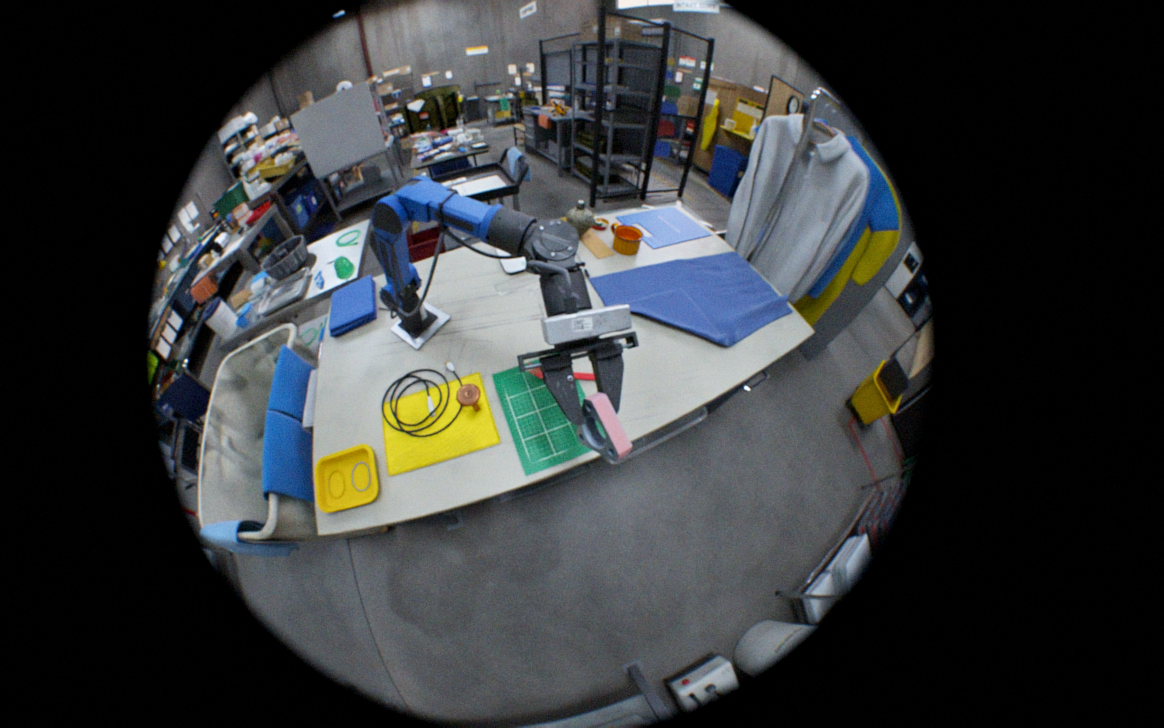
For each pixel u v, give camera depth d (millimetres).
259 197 1610
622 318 269
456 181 1379
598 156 2234
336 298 756
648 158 2397
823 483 1035
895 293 1897
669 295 734
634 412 551
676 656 685
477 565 1023
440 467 501
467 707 554
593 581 966
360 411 572
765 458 1198
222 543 341
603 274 797
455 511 1167
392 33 3653
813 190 570
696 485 1175
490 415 560
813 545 846
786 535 930
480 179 1358
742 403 1402
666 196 2914
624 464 1274
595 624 844
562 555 1045
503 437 535
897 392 895
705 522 1063
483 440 529
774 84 1442
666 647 726
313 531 576
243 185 1551
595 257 846
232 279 2756
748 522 1022
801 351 1559
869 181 373
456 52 4841
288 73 3003
